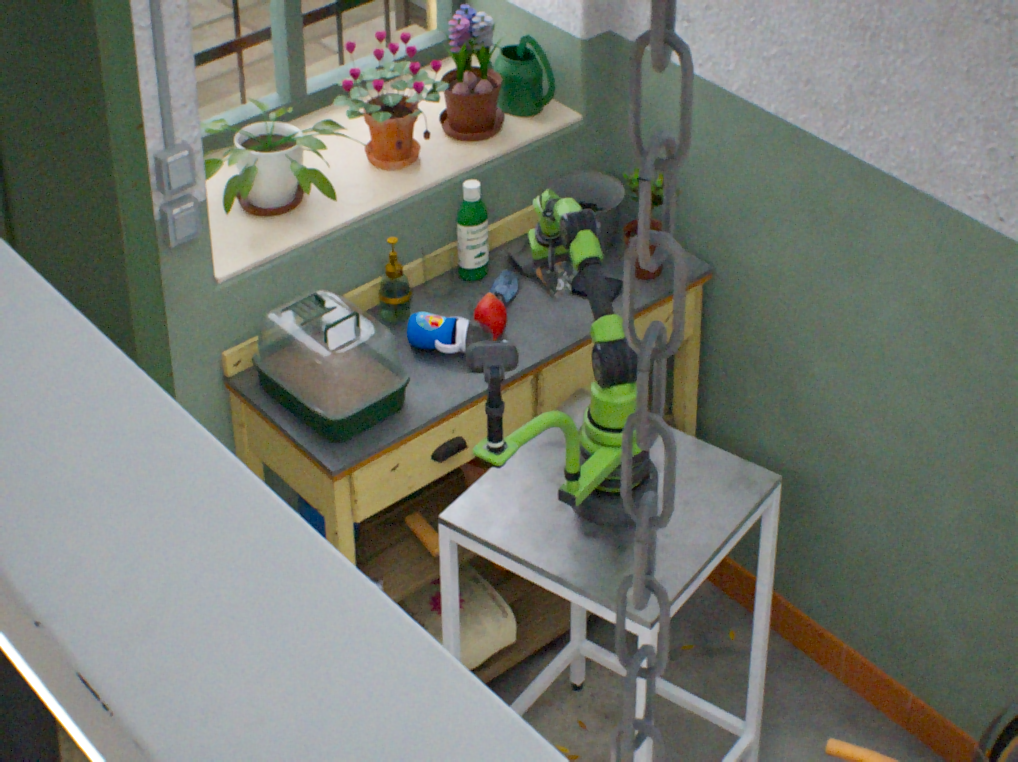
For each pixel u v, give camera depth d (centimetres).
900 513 389.4
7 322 85.1
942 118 343.7
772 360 406.1
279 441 366.4
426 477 366.2
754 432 419.4
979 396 359.9
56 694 69.8
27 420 79.0
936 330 363.3
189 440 77.8
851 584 409.9
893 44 347.2
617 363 335.0
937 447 374.0
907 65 346.2
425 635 68.2
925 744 406.1
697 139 401.4
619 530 345.9
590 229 346.4
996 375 354.4
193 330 364.9
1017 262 340.8
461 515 349.9
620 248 410.1
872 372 382.0
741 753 386.9
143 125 336.5
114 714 65.2
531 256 405.8
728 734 409.9
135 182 340.2
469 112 405.2
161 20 330.3
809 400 400.7
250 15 716.7
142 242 346.6
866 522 399.0
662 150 412.1
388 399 358.1
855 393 388.3
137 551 72.1
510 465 361.9
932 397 370.4
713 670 426.1
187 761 63.2
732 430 425.6
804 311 392.5
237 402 374.2
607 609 331.4
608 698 419.4
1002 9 323.8
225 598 69.8
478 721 64.6
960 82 337.2
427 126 414.1
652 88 407.6
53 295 86.9
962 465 369.9
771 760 403.4
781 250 391.9
